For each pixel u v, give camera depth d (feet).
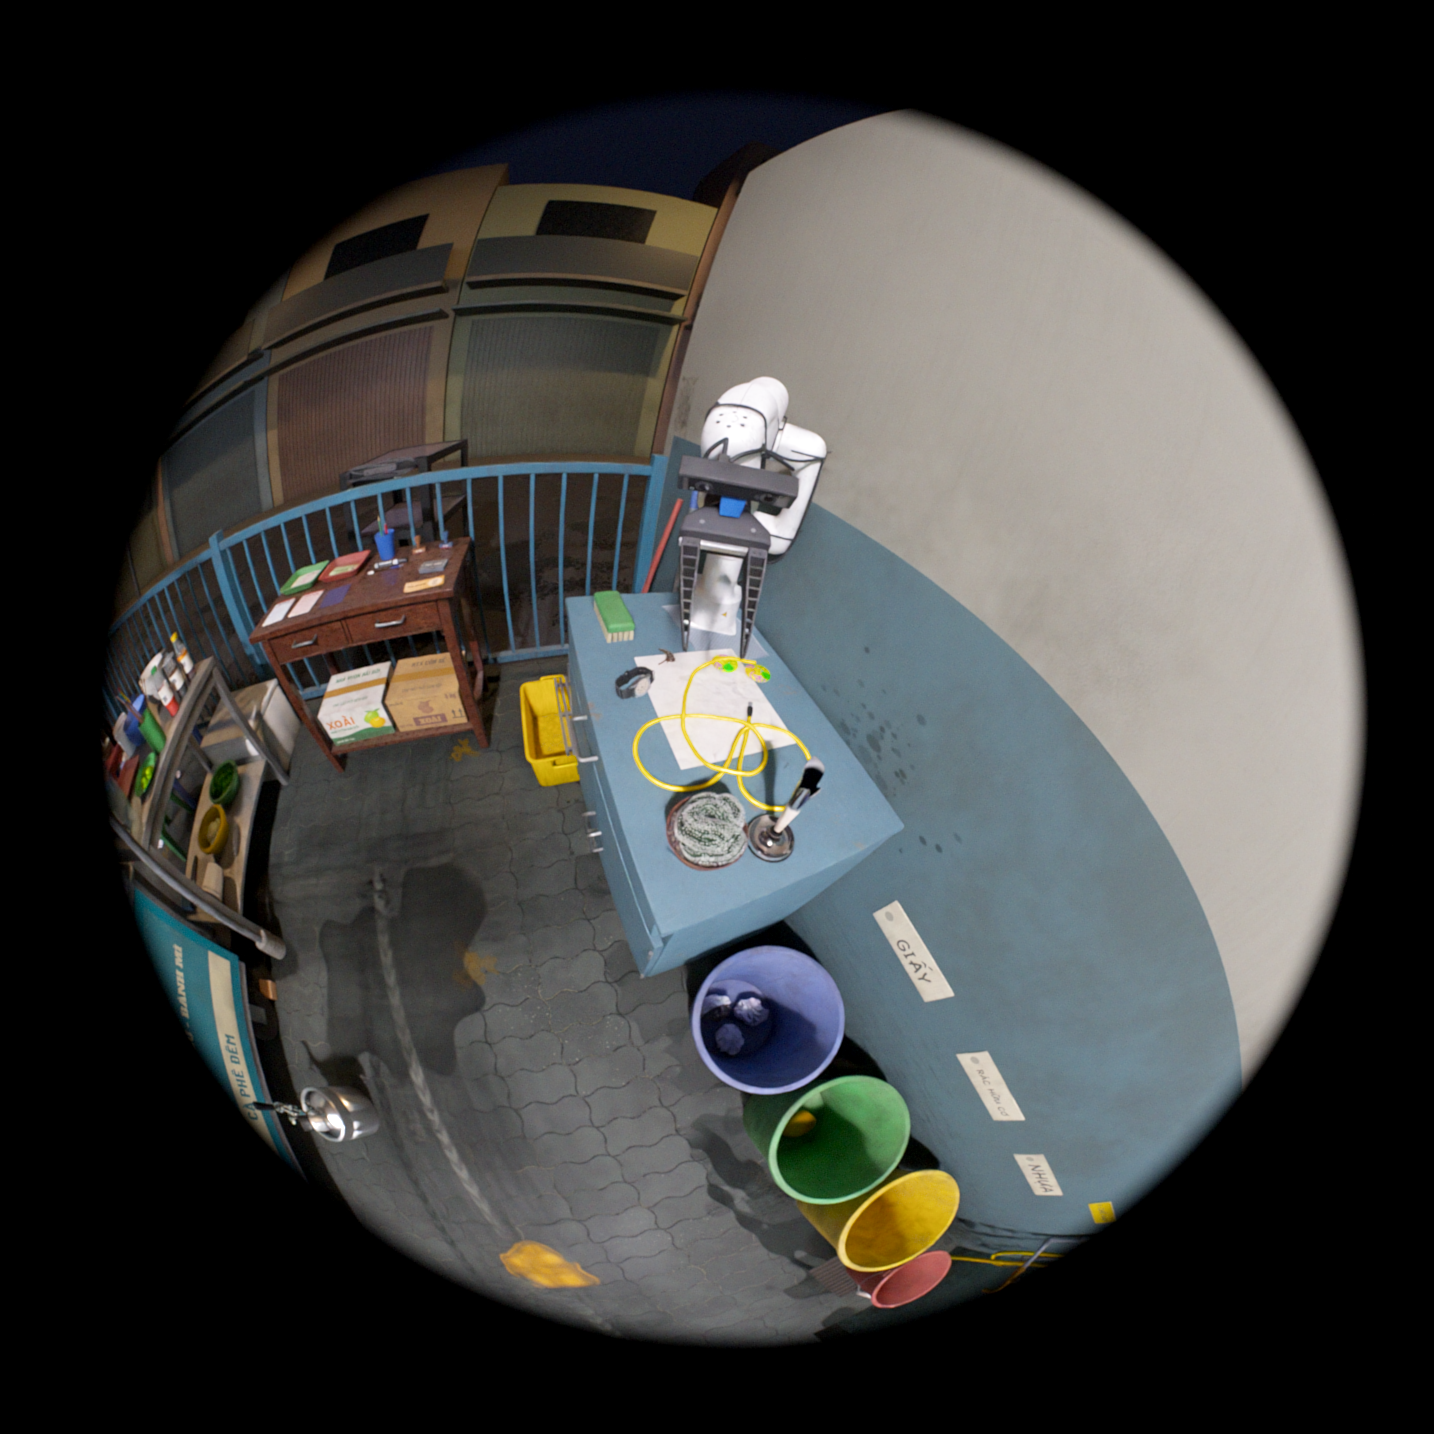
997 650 1.411
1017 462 1.079
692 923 1.351
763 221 1.502
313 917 2.099
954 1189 0.970
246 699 2.357
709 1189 1.624
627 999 3.048
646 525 4.944
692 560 1.234
